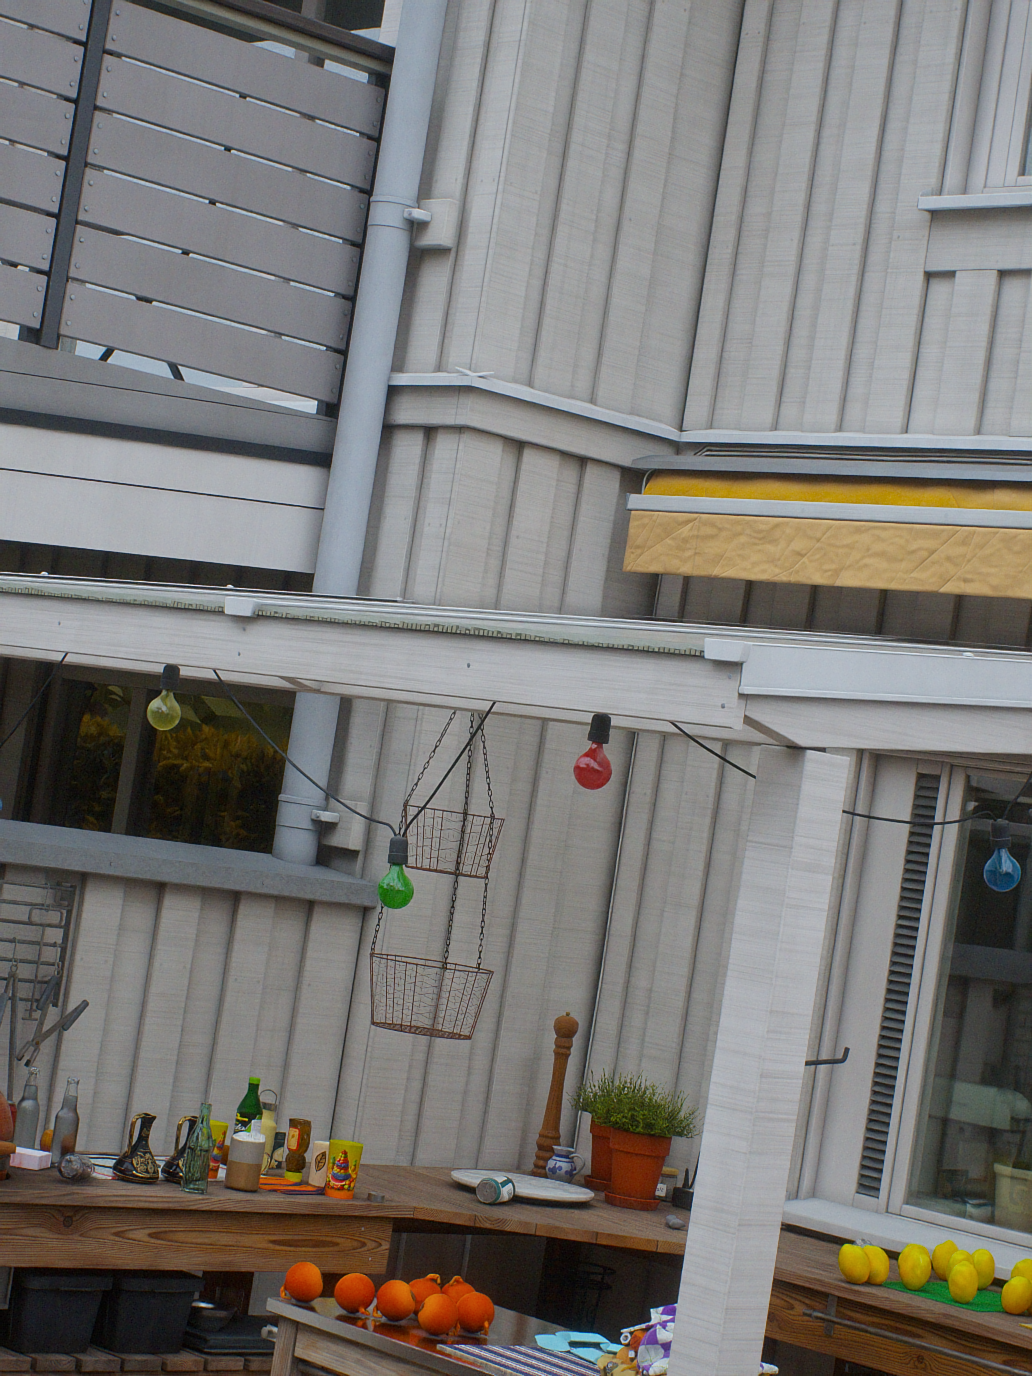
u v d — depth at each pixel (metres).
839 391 8.532
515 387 8.456
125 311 8.208
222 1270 7.263
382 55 8.666
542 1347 6.244
